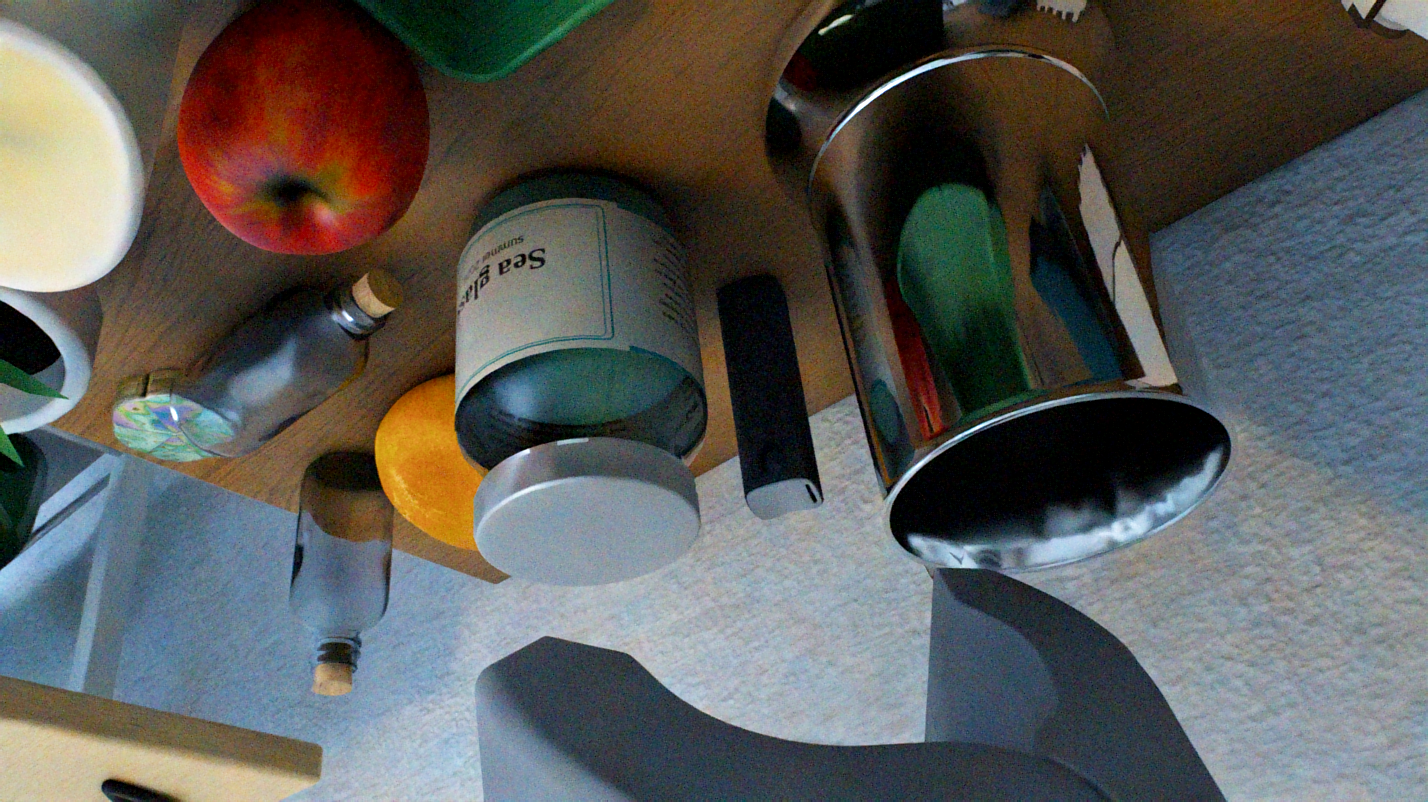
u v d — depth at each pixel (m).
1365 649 0.356
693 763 0.172
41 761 0.509
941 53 0.320
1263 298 0.419
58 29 0.225
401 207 0.327
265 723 0.738
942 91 0.315
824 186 0.338
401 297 0.404
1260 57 0.384
